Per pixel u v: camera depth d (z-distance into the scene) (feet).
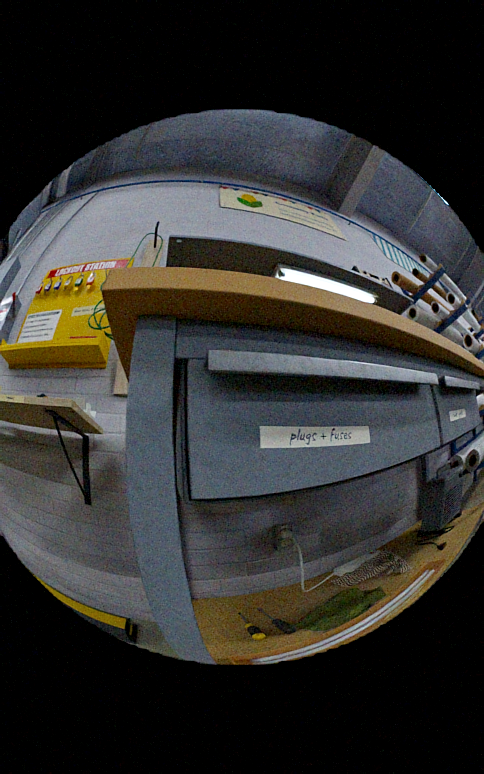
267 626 1.212
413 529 2.731
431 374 1.012
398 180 5.311
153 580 0.498
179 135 4.365
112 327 0.856
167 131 3.815
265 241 4.665
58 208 4.076
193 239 2.785
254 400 0.799
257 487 0.697
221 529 2.499
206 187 5.499
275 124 3.848
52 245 3.389
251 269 3.430
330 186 7.515
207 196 5.175
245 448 0.734
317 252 5.055
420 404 1.031
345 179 6.273
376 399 0.941
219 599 1.962
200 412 0.742
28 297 2.827
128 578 1.908
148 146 4.587
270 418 0.790
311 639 0.697
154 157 5.470
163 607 0.454
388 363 1.081
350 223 6.777
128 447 0.647
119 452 2.543
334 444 0.810
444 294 4.991
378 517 2.976
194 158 6.087
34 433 2.236
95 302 3.107
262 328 0.939
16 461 1.963
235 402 0.781
